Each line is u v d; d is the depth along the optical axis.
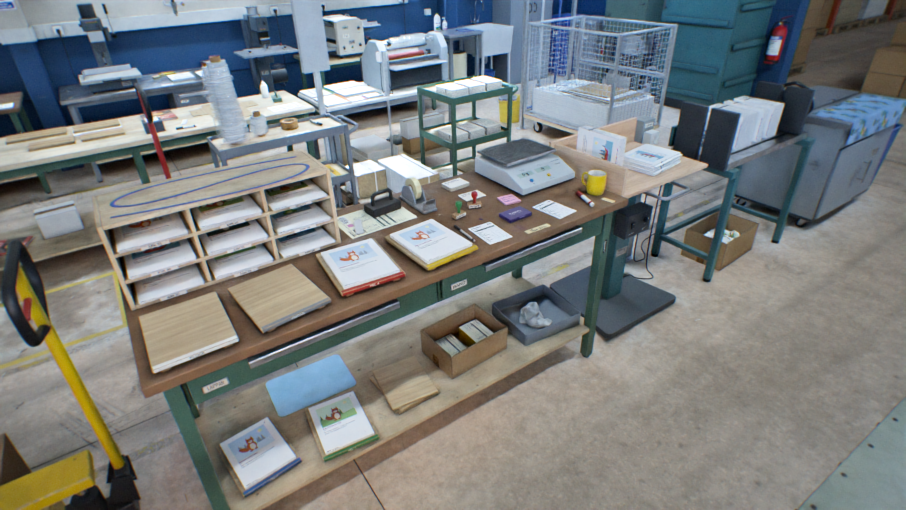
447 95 3.795
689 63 6.102
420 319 2.668
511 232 1.990
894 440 1.121
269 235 1.811
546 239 2.046
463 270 1.823
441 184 2.416
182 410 1.472
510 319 2.635
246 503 1.810
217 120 3.022
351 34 5.794
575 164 2.508
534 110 5.749
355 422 2.056
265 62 5.545
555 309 2.693
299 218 1.897
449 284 1.870
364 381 2.300
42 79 4.925
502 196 2.258
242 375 1.536
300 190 1.879
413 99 4.475
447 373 2.305
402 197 2.273
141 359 1.437
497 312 2.614
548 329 2.483
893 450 1.100
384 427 2.075
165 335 1.483
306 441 2.029
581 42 5.796
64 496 1.576
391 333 2.579
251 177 1.776
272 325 1.506
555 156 2.441
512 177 2.280
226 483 1.881
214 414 2.166
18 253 1.363
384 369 2.310
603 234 2.286
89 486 1.609
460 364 2.280
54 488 1.566
